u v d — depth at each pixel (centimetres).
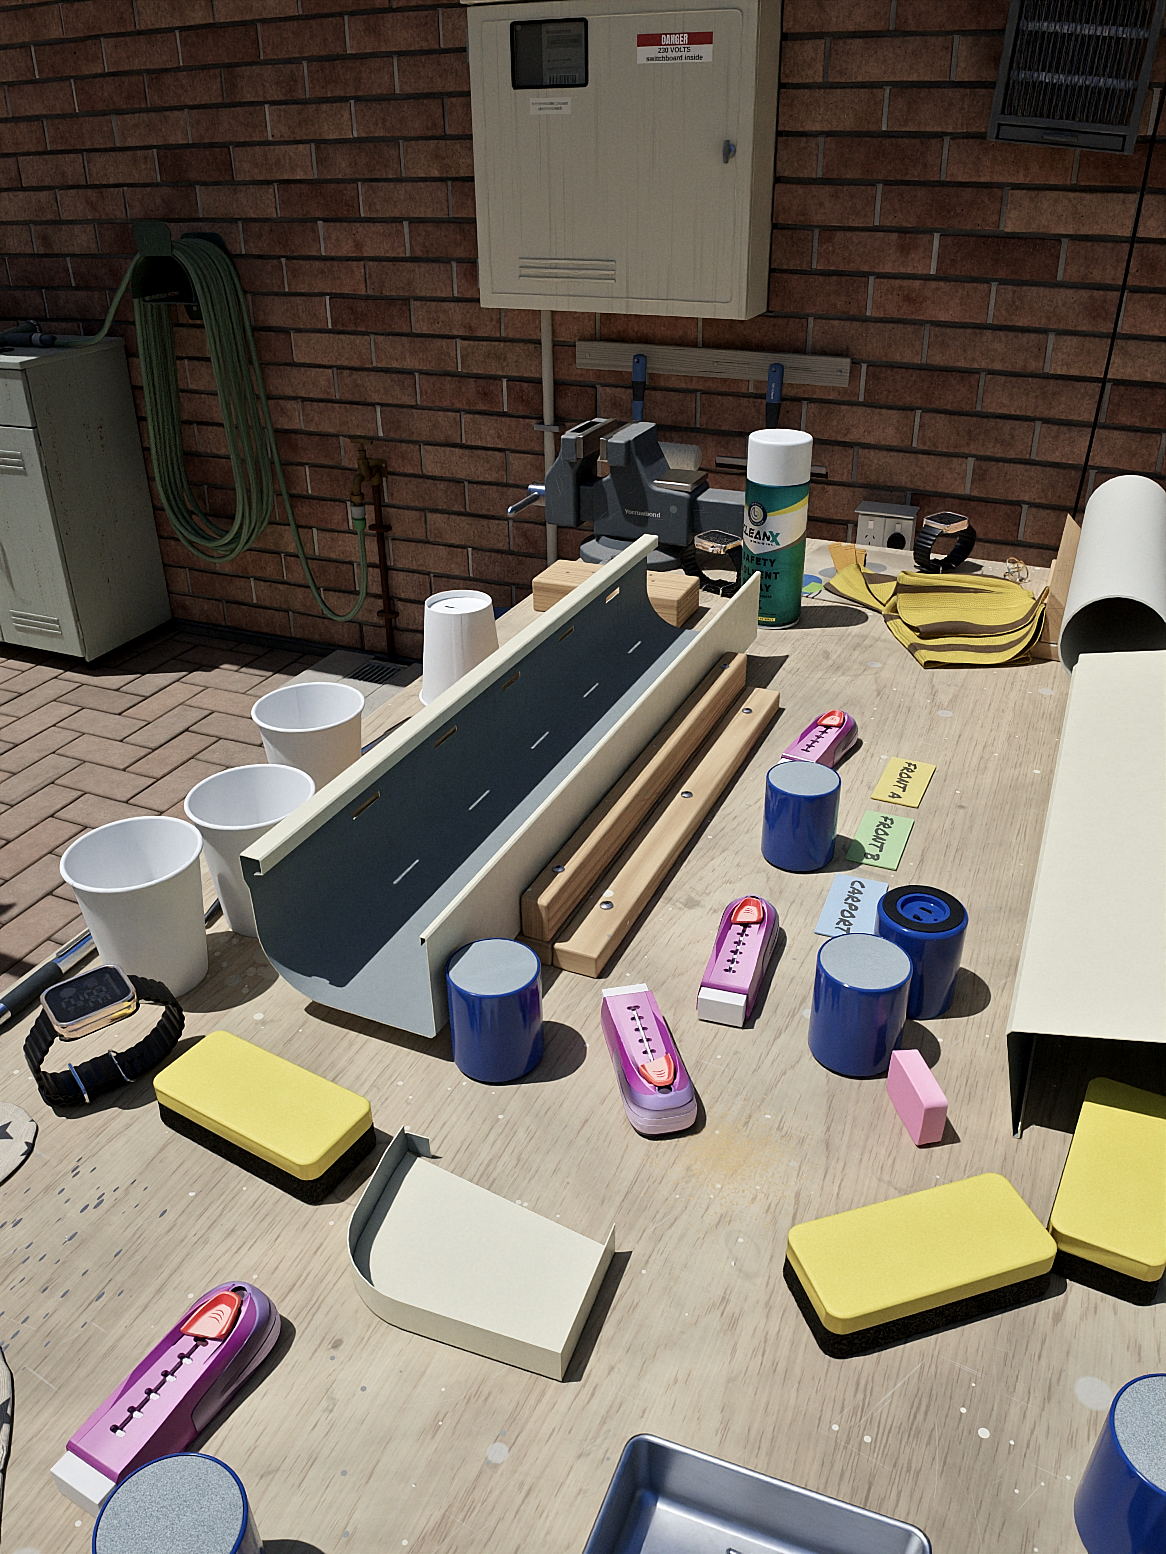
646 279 237.3
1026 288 222.5
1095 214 212.0
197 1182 57.0
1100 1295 50.5
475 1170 57.6
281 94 266.0
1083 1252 50.2
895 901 66.5
